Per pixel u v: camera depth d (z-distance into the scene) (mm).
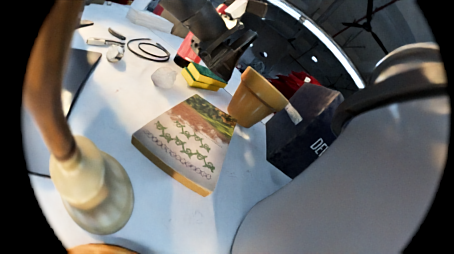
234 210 128
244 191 164
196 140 154
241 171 195
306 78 621
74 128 51
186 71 305
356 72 977
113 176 53
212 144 167
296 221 57
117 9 384
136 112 136
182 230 75
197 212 101
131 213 56
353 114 69
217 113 240
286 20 5551
